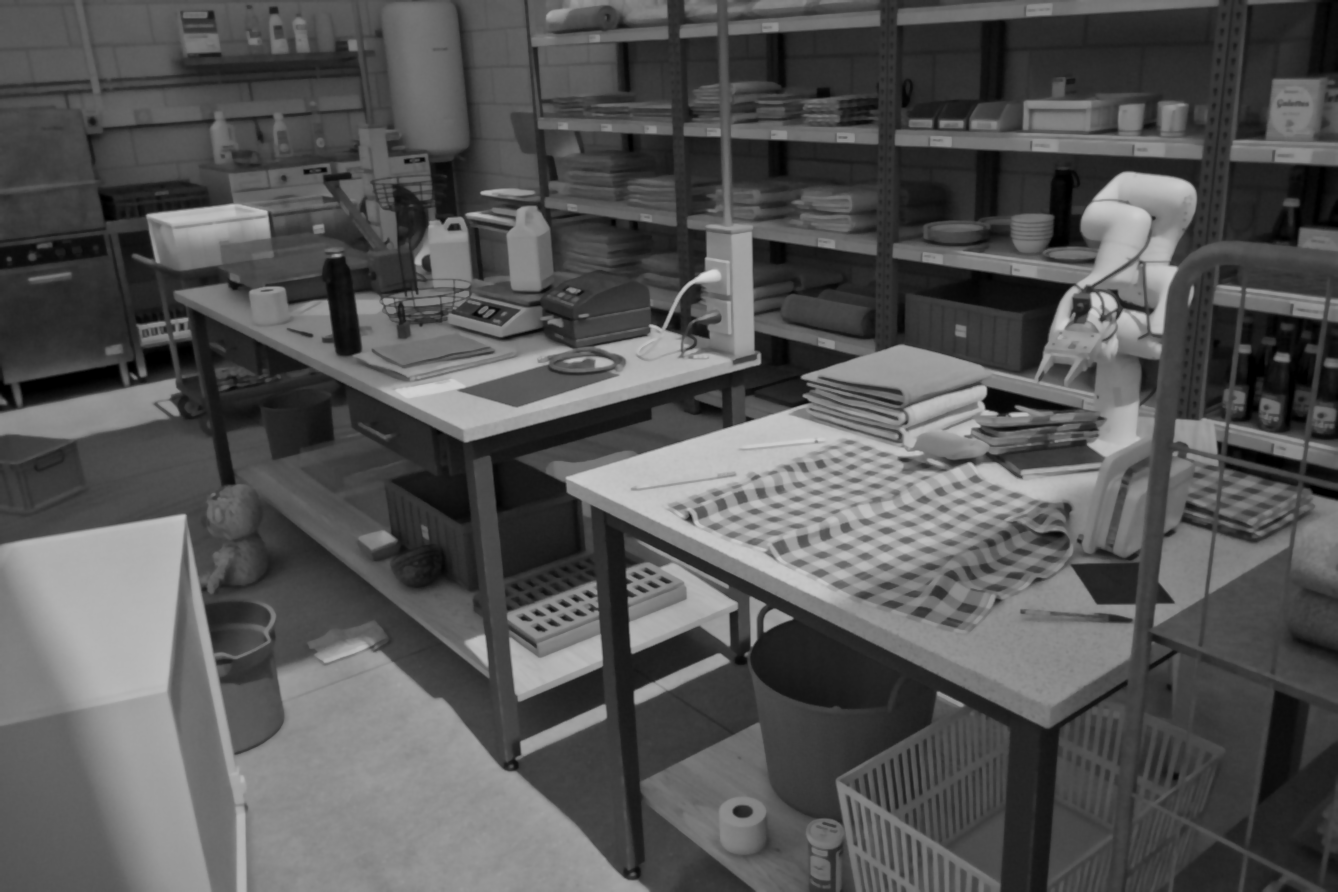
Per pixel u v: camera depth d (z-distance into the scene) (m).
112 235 6.098
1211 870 1.447
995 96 4.290
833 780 2.165
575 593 3.087
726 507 1.906
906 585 1.622
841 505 1.911
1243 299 1.056
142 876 1.786
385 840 2.534
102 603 2.006
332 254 2.964
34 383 6.480
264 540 4.173
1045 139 3.537
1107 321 2.368
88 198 5.927
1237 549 1.684
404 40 7.107
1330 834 1.114
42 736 1.667
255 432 5.414
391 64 7.221
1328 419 3.120
